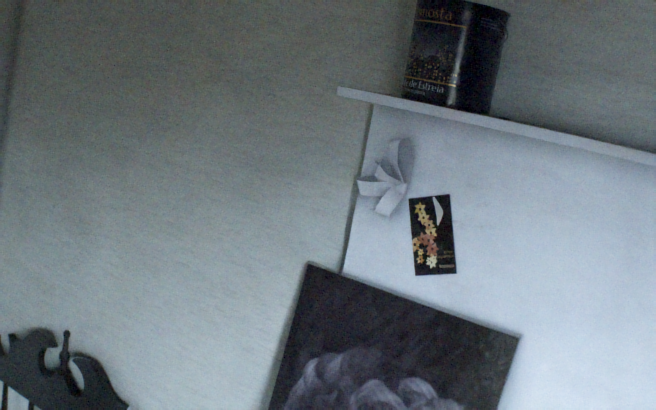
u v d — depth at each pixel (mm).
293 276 1838
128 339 2178
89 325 2277
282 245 1853
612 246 1364
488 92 1413
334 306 1686
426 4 1395
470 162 1518
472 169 1516
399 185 1595
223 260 1961
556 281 1426
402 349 1589
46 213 2380
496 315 1497
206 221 1989
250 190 1903
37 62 2390
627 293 1351
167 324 2085
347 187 1745
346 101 1739
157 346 2111
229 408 1969
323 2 1764
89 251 2263
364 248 1662
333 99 1758
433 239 1567
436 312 1559
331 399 1663
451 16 1365
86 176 2259
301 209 1818
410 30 1641
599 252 1378
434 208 1564
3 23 2407
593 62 1423
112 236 2200
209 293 1992
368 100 1469
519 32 1504
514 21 1509
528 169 1451
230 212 1942
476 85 1390
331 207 1771
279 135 1848
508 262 1480
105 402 2154
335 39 1750
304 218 1814
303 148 1809
